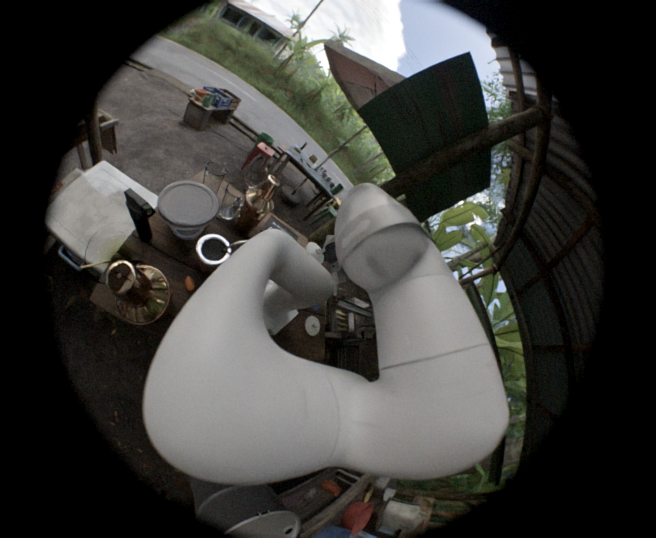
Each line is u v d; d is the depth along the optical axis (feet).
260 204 1.079
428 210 1.861
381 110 0.882
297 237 2.079
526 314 1.649
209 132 4.021
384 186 1.480
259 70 10.544
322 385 0.197
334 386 0.213
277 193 6.691
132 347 1.015
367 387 0.234
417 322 0.203
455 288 0.215
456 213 6.364
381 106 0.847
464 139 0.787
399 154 1.255
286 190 6.819
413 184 1.321
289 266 0.626
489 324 2.706
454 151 0.901
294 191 6.892
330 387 0.204
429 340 0.170
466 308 0.178
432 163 1.091
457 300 0.192
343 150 25.811
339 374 0.273
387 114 0.906
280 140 9.202
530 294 1.499
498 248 2.315
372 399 0.190
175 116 2.401
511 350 2.612
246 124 6.276
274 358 0.178
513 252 2.126
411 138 1.068
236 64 7.810
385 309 0.285
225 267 0.250
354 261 0.310
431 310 0.199
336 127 23.104
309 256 0.724
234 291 0.196
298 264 0.649
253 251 0.330
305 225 7.594
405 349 0.192
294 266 0.638
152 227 0.645
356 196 0.416
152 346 1.397
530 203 0.883
